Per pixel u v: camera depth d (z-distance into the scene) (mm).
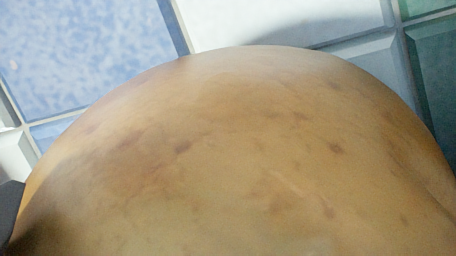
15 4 134
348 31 134
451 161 148
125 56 138
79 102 144
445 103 141
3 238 71
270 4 132
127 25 135
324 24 133
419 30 135
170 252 78
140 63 139
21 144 150
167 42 137
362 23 133
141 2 133
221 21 134
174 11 135
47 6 134
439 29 134
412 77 141
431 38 134
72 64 140
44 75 141
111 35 136
